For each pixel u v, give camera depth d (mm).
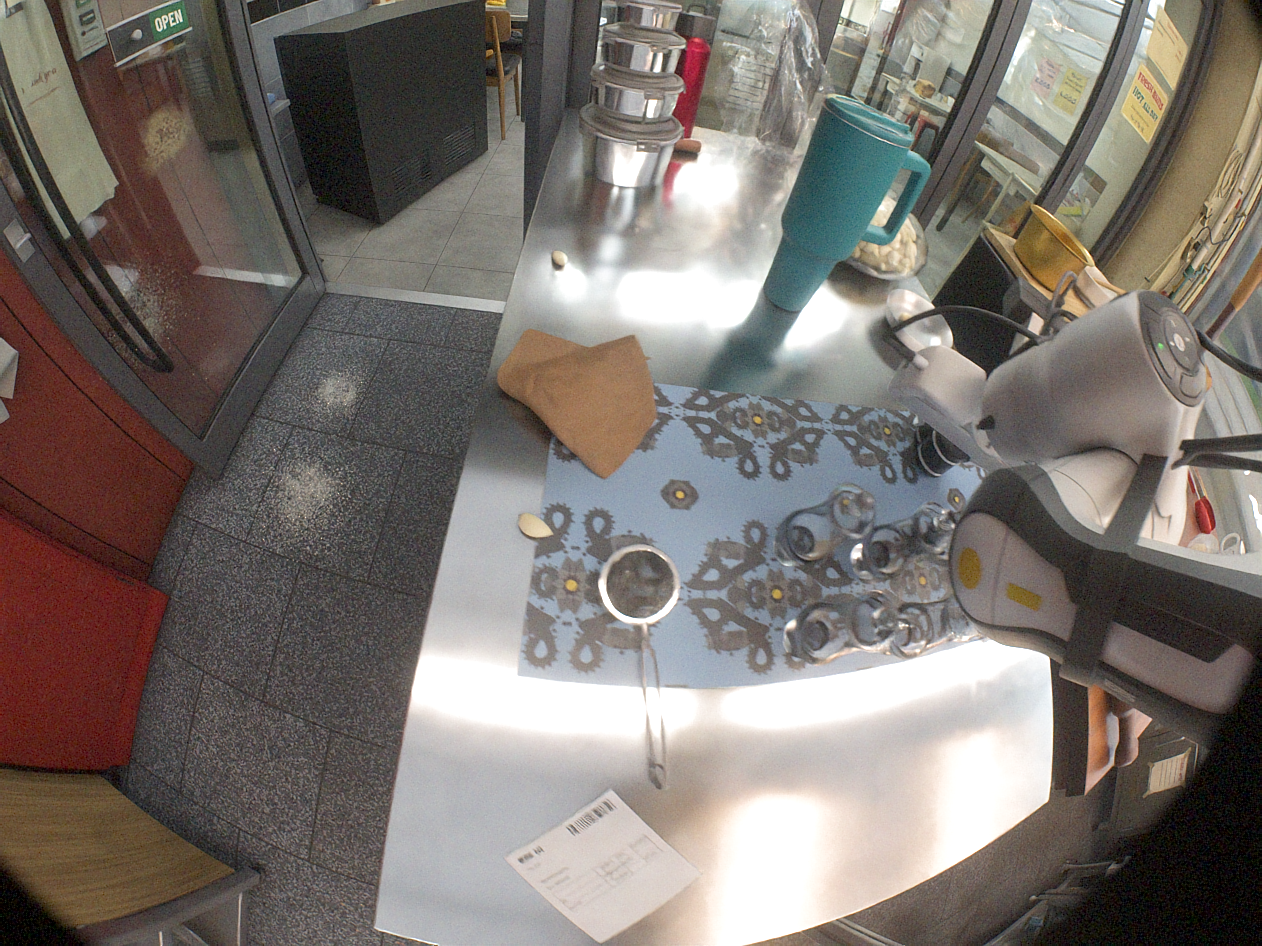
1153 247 618
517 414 389
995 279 573
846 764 191
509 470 354
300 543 1000
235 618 830
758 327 481
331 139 1655
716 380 428
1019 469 146
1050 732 139
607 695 243
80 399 656
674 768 206
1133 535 61
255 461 1135
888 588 284
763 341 467
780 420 398
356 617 898
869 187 344
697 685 246
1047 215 504
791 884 126
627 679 250
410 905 121
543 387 358
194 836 375
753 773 198
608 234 576
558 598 287
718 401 409
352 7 2121
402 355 1443
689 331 469
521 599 286
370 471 1164
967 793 136
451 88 1907
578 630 272
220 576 893
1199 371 59
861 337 484
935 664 232
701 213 632
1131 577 52
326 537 1023
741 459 369
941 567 290
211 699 668
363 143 1589
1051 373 162
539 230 572
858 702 224
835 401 417
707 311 492
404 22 1445
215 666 730
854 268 581
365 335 1489
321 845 483
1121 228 760
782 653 258
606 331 461
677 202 647
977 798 128
